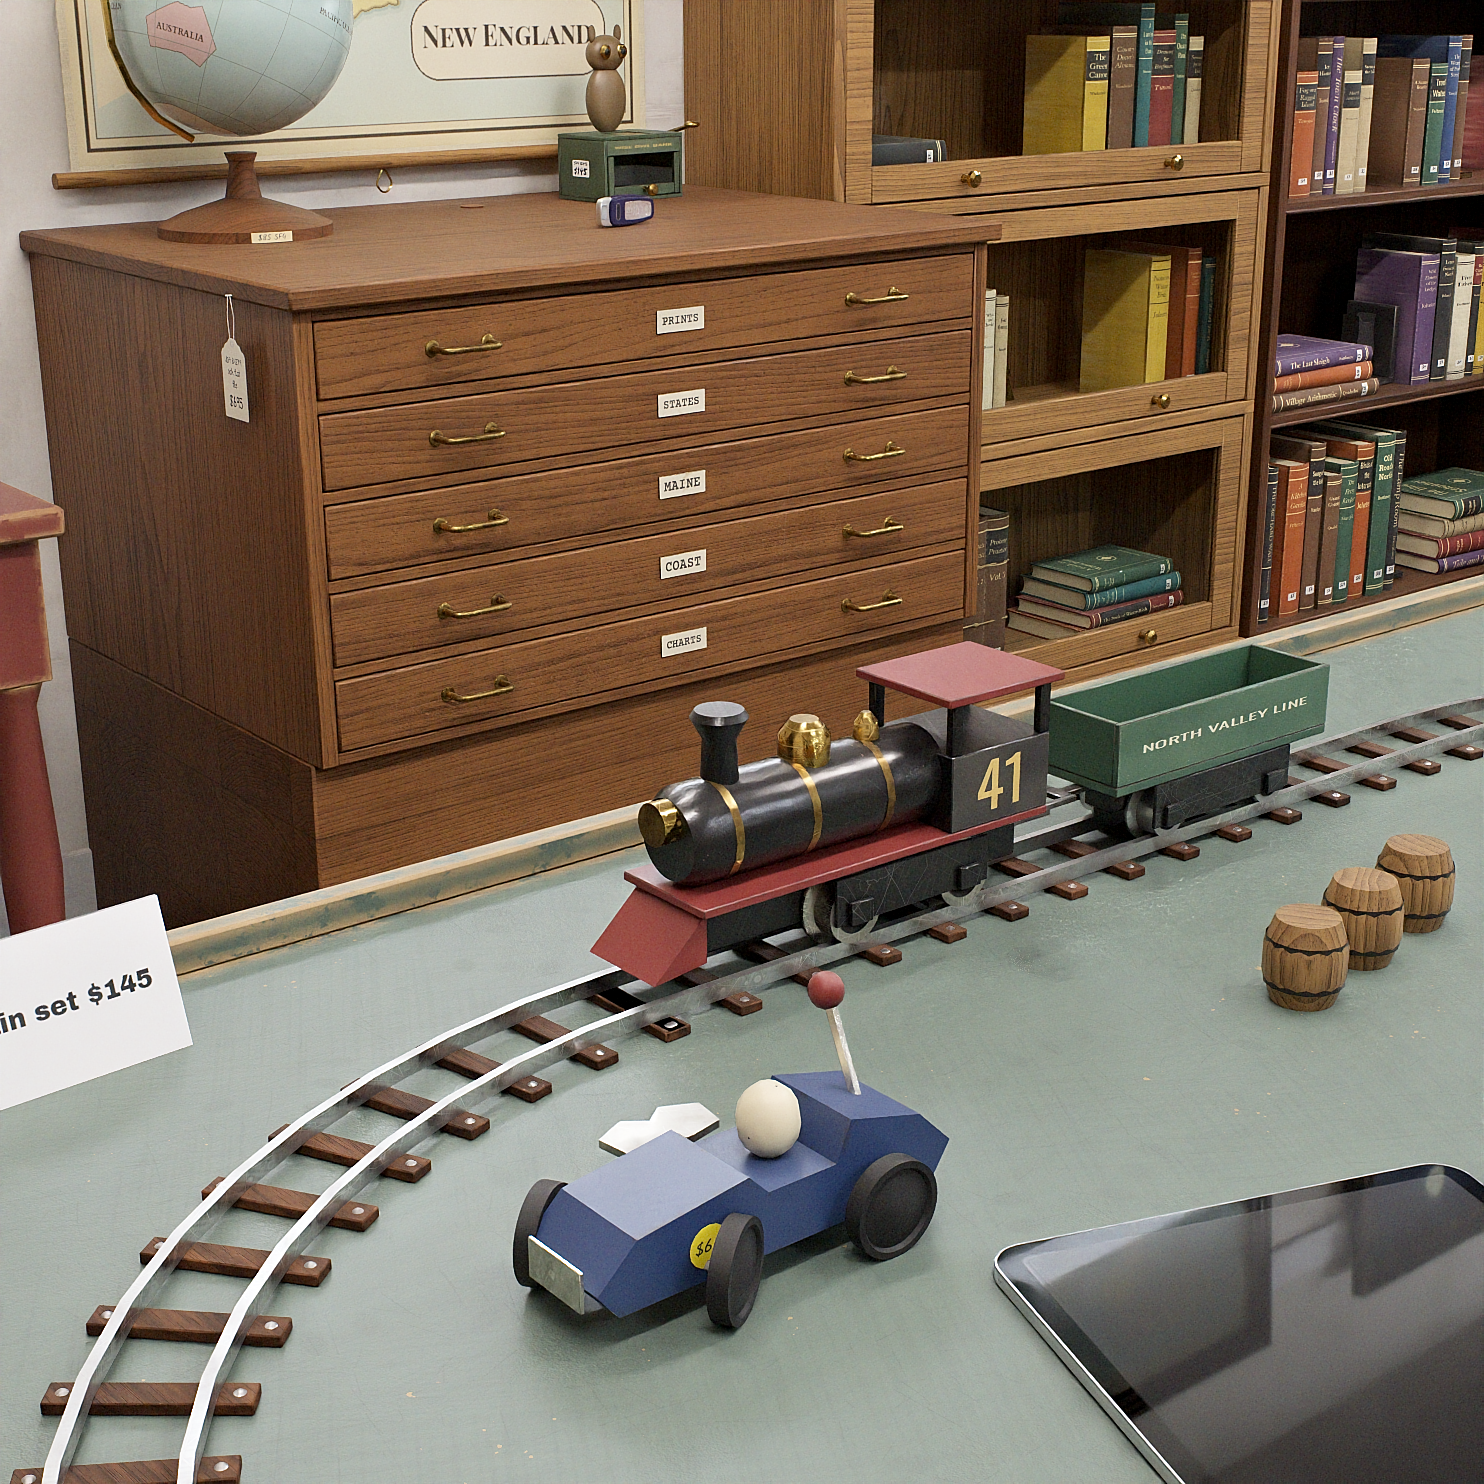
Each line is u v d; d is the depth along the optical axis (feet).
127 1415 2.186
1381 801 3.776
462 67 9.361
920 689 3.163
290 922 3.222
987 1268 2.430
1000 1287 2.389
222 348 7.315
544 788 8.152
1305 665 3.697
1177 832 3.554
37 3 8.307
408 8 9.144
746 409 8.215
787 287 8.194
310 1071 2.864
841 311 8.381
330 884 7.684
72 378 8.418
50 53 8.382
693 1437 2.153
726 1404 2.202
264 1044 2.936
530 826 8.155
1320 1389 2.187
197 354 7.570
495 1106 2.776
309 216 8.249
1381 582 12.921
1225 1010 3.026
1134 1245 2.436
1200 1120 2.739
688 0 10.010
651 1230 2.273
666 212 9.022
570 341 7.668
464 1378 2.243
